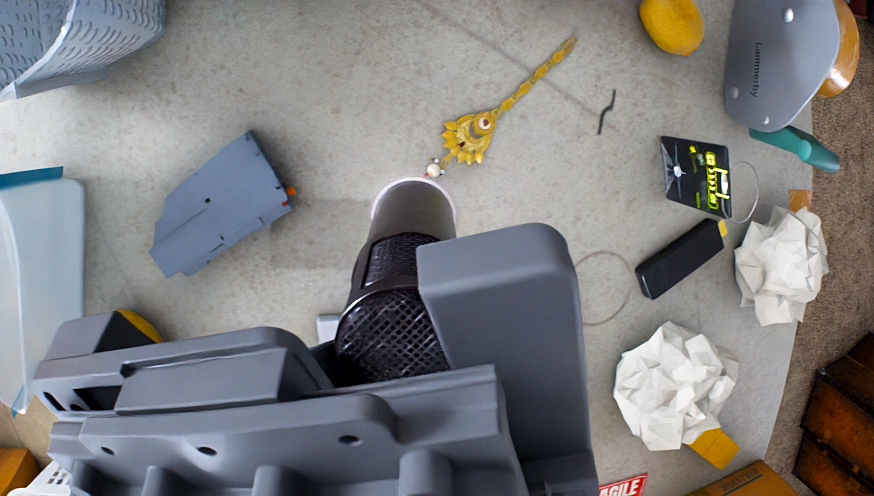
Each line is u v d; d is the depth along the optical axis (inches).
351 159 14.01
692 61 15.61
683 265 16.92
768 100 13.88
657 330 16.75
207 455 2.44
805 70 12.10
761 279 16.54
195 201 12.39
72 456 2.67
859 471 50.73
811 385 67.59
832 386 61.20
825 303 62.97
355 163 14.06
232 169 12.41
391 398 2.54
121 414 2.63
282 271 14.36
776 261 15.99
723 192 13.57
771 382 20.84
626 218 16.48
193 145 12.91
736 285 18.51
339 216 14.34
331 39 13.05
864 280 66.13
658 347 16.54
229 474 2.57
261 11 12.42
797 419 68.97
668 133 16.06
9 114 11.05
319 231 14.32
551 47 14.44
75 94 11.64
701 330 18.61
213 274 13.91
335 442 2.30
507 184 15.23
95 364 2.86
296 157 13.65
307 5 12.66
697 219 17.21
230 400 2.48
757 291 16.69
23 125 11.32
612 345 17.68
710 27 15.45
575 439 3.71
